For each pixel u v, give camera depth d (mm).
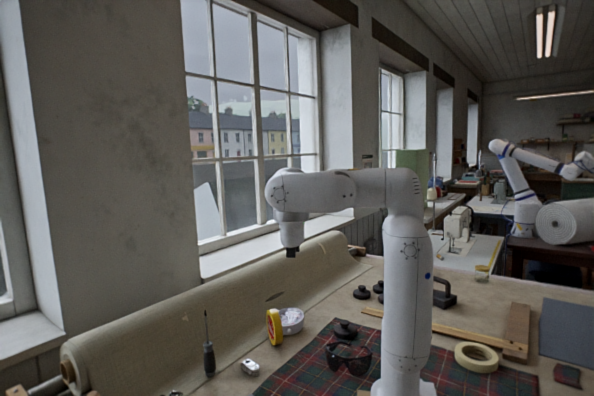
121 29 1145
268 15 2136
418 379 668
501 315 1181
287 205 616
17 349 949
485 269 1450
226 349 1043
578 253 2247
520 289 1385
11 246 1139
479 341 1006
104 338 850
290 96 2397
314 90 2653
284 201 614
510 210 3511
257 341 1084
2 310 1127
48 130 988
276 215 680
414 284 528
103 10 1094
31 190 1062
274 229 2296
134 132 1203
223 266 1614
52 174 1003
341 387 855
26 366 971
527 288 1391
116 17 1129
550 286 1394
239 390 860
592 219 2296
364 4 2643
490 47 5027
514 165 2847
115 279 1173
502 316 1174
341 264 1723
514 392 808
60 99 1009
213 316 1091
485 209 3619
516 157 2721
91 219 1099
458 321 1156
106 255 1144
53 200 1008
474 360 901
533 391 808
